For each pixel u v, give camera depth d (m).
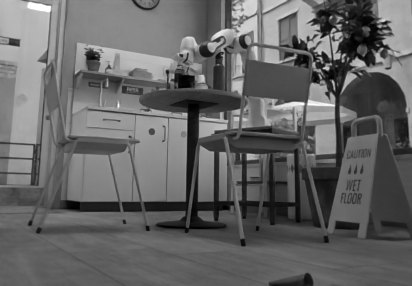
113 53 4.508
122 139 2.235
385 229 2.556
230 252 1.523
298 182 2.995
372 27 2.629
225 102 2.583
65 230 2.153
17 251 1.453
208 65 5.049
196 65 4.973
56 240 1.759
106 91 4.416
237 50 3.023
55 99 2.206
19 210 3.627
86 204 3.702
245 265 1.272
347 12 2.941
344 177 2.266
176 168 4.087
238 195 4.280
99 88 4.385
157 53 4.797
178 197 4.056
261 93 1.888
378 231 2.331
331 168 2.517
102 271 1.142
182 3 5.041
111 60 4.487
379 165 2.237
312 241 1.894
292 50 1.934
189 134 2.599
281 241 1.872
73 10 4.404
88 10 4.481
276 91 1.918
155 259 1.346
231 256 1.434
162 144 4.051
